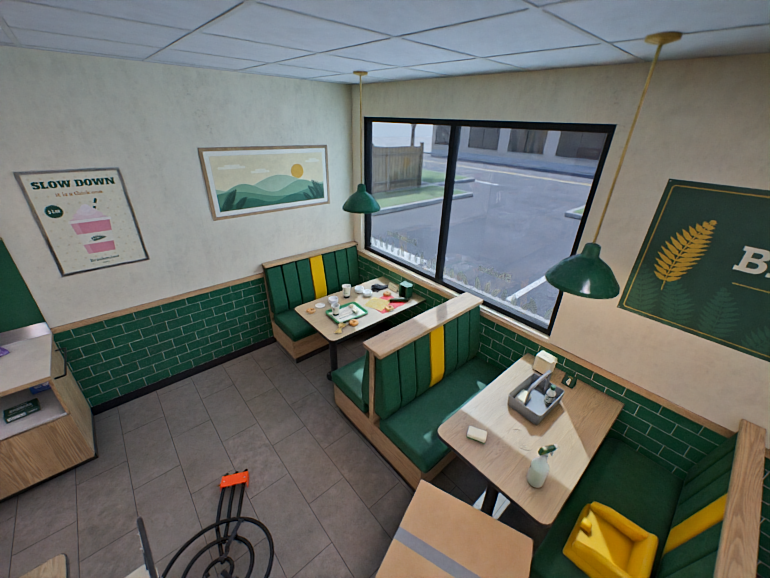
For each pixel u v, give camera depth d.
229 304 3.329
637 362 2.087
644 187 1.813
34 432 2.130
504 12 1.006
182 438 2.697
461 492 2.380
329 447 2.668
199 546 2.030
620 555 1.591
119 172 2.400
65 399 2.239
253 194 3.100
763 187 1.491
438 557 1.510
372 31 1.270
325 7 1.021
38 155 2.112
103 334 2.695
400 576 1.445
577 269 1.541
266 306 3.624
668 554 1.555
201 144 2.683
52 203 2.230
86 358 2.676
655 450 2.148
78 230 2.367
